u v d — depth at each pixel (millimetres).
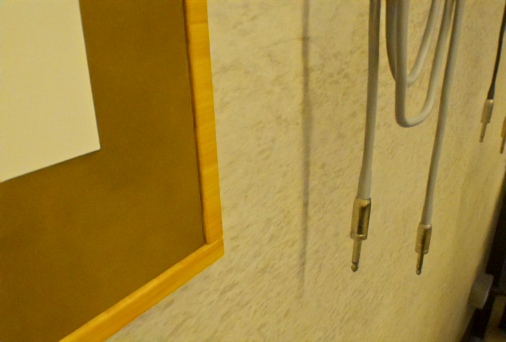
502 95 1030
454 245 1003
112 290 218
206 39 223
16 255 174
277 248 363
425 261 806
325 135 380
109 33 183
